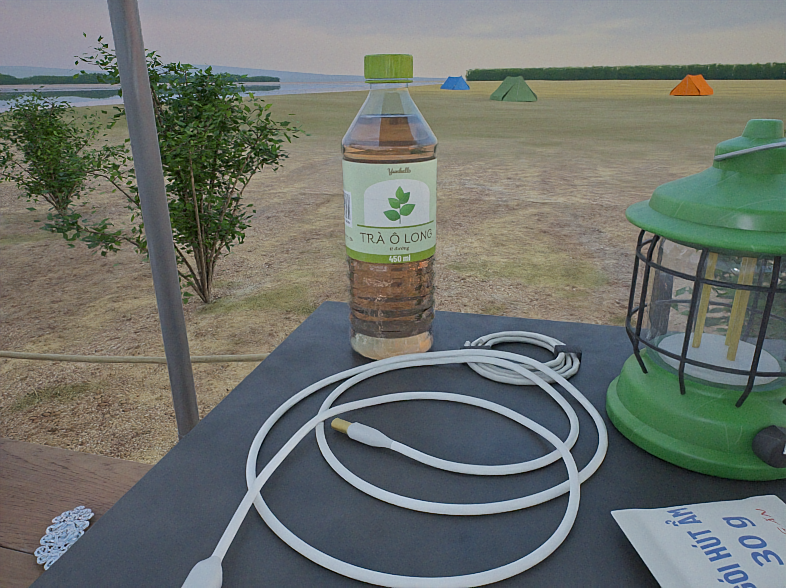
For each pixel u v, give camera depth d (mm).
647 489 294
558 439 320
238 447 332
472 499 288
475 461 317
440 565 249
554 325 491
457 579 236
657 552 243
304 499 290
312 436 341
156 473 310
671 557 240
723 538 239
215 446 333
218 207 3327
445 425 350
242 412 367
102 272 4054
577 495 279
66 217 2667
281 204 6248
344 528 270
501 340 454
